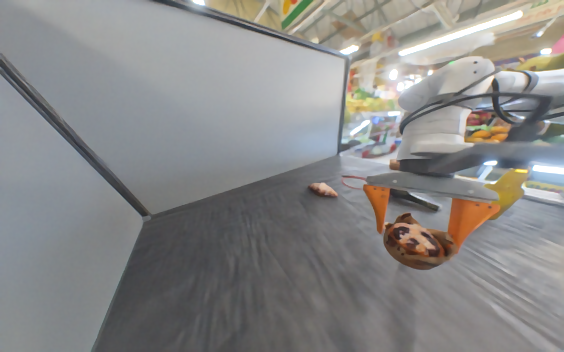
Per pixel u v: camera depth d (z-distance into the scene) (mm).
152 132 460
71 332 208
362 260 326
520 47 2324
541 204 464
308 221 459
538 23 1948
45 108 323
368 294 264
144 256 373
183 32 417
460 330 214
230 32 480
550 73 220
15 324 167
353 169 862
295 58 652
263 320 239
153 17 375
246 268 326
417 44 2246
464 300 247
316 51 703
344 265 318
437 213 456
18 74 297
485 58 178
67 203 288
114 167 439
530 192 505
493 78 201
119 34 355
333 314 241
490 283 268
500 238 357
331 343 210
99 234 323
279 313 247
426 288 267
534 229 375
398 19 1650
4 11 271
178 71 442
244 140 657
